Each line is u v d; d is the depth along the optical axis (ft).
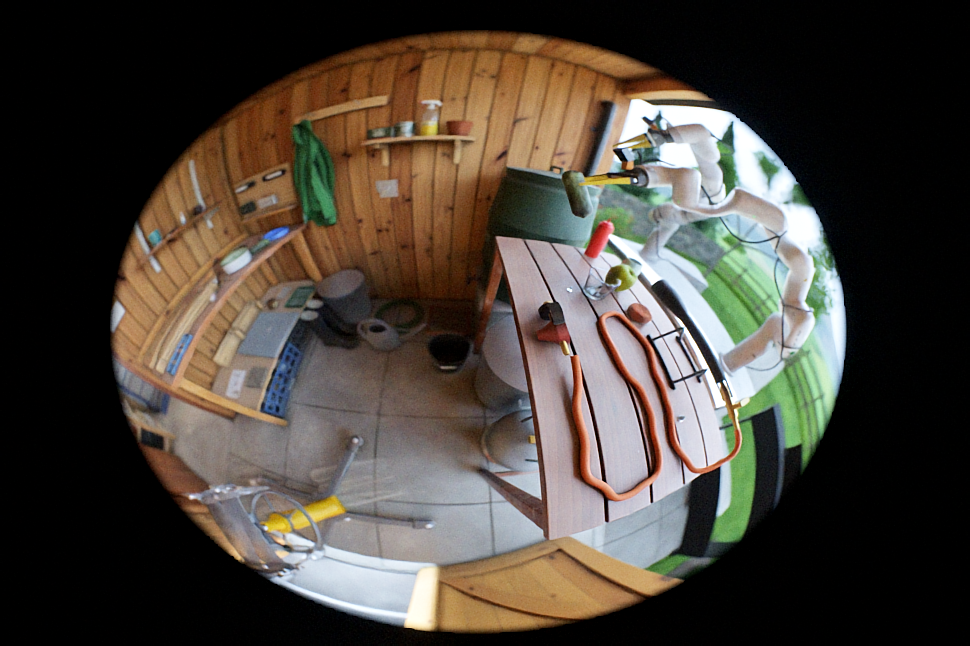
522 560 1.478
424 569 1.369
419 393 3.973
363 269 4.624
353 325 4.661
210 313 1.398
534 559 1.465
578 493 0.713
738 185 4.774
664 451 0.840
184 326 1.076
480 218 3.693
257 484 1.795
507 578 1.028
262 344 3.040
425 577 1.097
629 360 1.299
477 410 3.873
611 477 0.763
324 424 3.203
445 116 1.725
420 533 2.061
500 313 4.025
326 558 1.056
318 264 4.261
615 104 1.025
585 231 2.501
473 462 3.175
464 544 1.973
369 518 1.936
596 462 0.830
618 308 1.673
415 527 1.959
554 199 2.049
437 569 1.387
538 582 0.795
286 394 3.295
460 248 4.342
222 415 2.260
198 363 1.892
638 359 1.313
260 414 2.300
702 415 0.998
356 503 2.269
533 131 1.999
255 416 2.162
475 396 4.065
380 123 1.663
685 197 0.874
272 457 2.387
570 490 0.728
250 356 2.862
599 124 1.578
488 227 2.989
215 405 2.125
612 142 1.926
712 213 0.792
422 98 1.318
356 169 2.421
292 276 4.428
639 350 1.372
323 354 4.219
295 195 2.497
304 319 3.574
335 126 1.461
